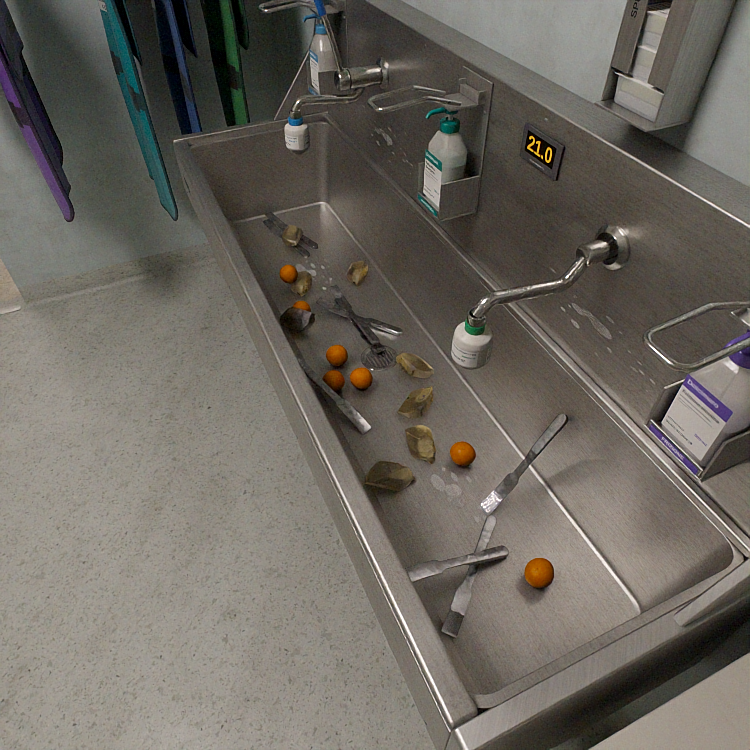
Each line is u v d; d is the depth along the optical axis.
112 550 1.772
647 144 0.785
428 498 1.126
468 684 0.879
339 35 1.512
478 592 0.994
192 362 2.346
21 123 1.662
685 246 0.726
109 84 2.181
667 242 0.750
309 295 1.576
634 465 0.917
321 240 1.766
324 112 1.775
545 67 0.963
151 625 1.613
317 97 1.321
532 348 1.090
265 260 1.694
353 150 1.639
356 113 1.576
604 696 0.772
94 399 2.210
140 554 1.762
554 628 0.951
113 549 1.774
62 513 1.864
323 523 1.830
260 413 2.153
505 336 1.161
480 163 1.087
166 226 2.642
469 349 0.825
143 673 1.525
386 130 1.433
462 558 0.989
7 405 2.192
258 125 1.716
